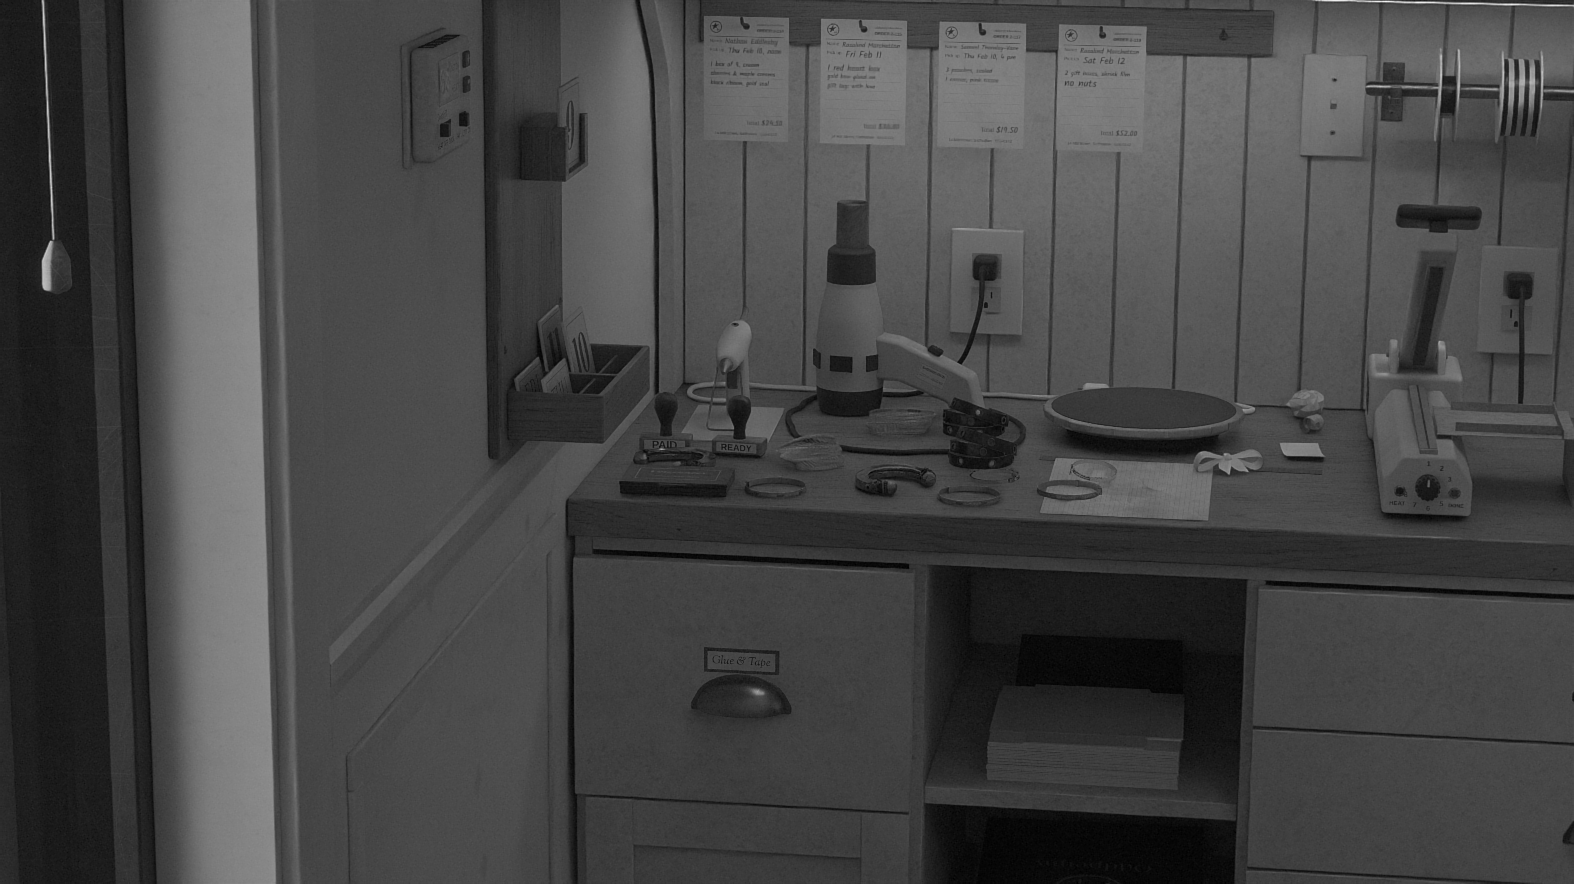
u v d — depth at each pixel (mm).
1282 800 3337
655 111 3748
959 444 3505
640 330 3748
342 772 2573
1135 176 3769
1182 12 3708
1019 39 3735
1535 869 3317
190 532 2350
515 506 3144
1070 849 3771
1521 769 3295
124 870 2387
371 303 2600
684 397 3830
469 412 2942
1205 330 3799
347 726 2582
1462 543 3251
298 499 2365
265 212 2300
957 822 3862
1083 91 3738
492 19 2924
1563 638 3258
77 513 2328
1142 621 3893
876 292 3733
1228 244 3773
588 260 3439
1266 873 3357
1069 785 3432
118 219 2278
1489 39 3679
